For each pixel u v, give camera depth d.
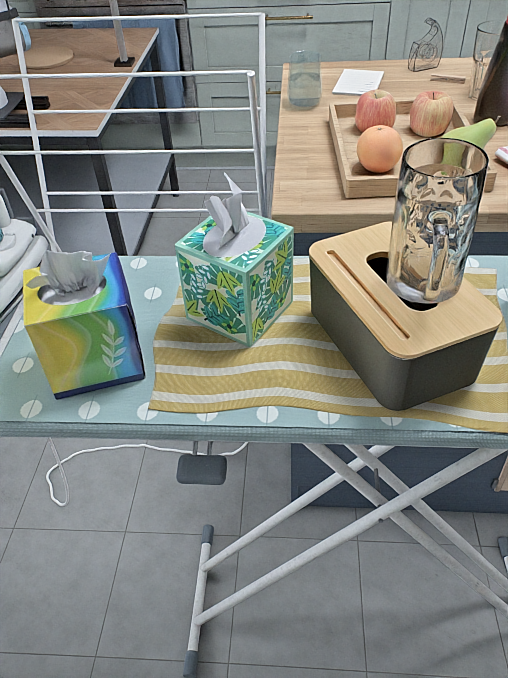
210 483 0.738
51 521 1.608
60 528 1.592
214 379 0.757
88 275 0.718
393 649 1.343
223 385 0.749
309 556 1.120
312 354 0.781
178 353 0.792
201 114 2.709
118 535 1.570
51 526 1.598
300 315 0.837
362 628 1.377
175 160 2.944
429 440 0.687
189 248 0.744
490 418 0.693
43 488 1.683
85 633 1.398
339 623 1.387
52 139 1.735
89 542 1.560
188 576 1.482
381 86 1.316
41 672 1.343
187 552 1.527
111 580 1.484
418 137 1.123
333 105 1.174
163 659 1.349
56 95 1.885
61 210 1.470
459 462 0.901
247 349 0.793
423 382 0.675
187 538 1.554
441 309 0.676
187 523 1.585
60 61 2.061
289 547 1.524
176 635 1.384
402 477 1.463
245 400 0.729
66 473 1.715
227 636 1.377
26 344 0.821
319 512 1.590
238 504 1.618
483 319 0.662
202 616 1.356
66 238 2.171
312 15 2.368
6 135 1.729
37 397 0.750
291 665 1.328
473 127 0.986
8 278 0.904
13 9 1.675
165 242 2.524
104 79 1.964
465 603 1.407
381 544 1.519
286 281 0.810
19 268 0.923
